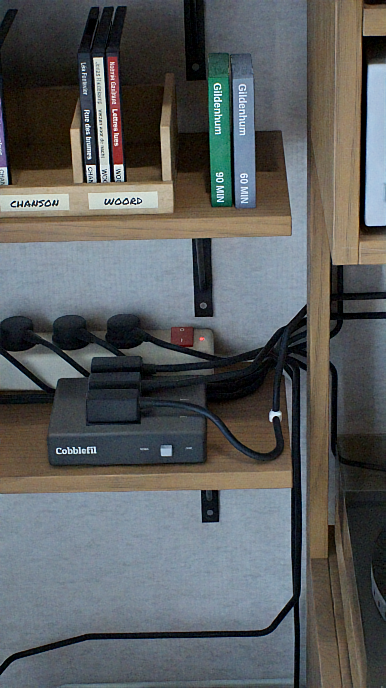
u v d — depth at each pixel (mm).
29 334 1481
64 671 1724
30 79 1421
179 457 1361
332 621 1419
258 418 1440
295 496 1555
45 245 1494
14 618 1693
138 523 1636
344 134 1022
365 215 1055
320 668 1359
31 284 1513
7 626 1698
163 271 1505
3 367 1487
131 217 1255
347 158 1029
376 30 991
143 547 1649
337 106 1013
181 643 1705
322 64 1126
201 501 1618
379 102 1017
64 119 1385
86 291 1516
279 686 1730
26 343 1490
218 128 1238
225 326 1531
